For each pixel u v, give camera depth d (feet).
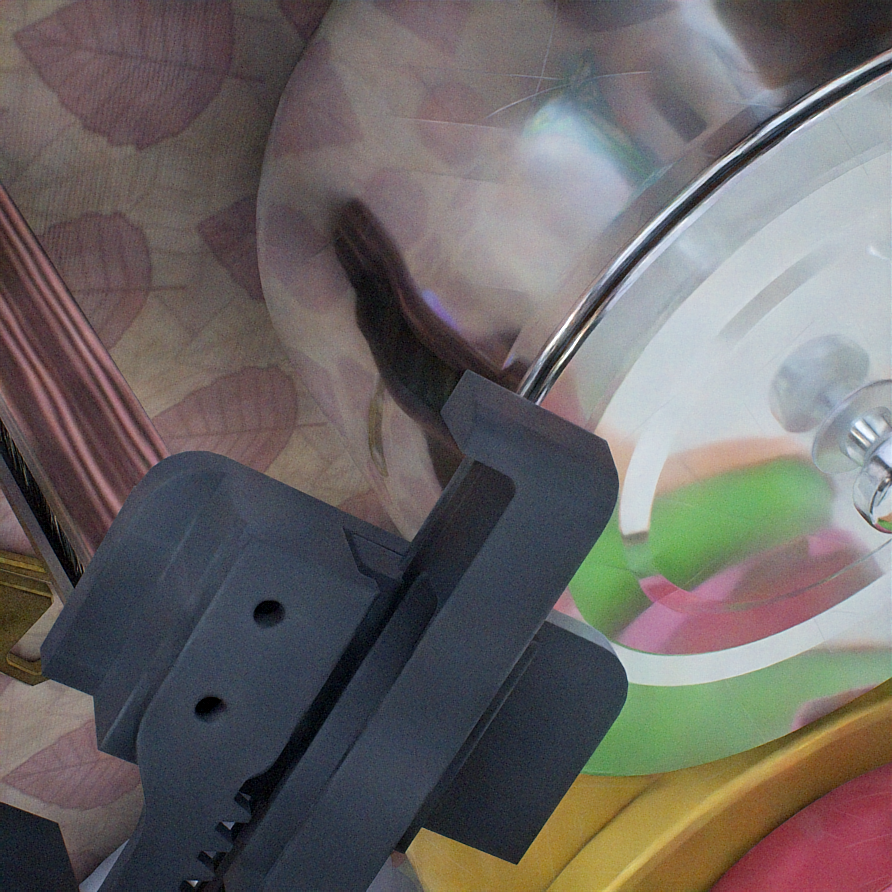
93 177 1.321
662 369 1.086
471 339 1.092
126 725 0.639
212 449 1.560
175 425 1.520
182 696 0.628
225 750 0.640
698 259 1.012
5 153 1.272
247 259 1.442
